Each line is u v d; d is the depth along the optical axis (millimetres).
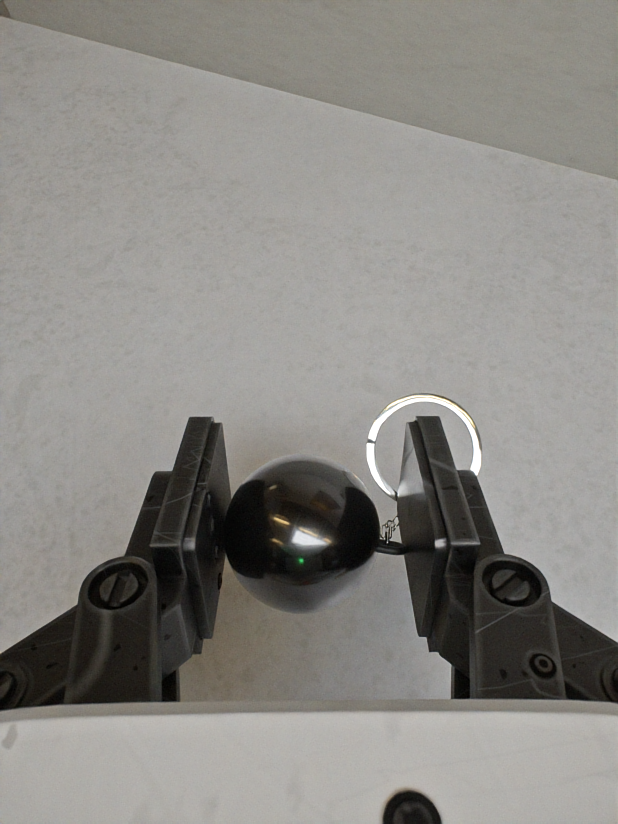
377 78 408
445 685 176
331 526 115
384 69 400
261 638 183
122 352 238
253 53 430
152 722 59
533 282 254
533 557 195
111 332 243
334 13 382
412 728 59
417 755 57
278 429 219
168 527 98
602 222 271
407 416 222
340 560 115
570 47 343
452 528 98
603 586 190
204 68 459
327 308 248
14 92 326
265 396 227
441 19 359
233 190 285
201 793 54
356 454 214
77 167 294
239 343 239
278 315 246
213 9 414
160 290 254
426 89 400
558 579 191
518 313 245
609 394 226
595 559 194
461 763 56
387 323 244
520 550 196
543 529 199
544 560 194
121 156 298
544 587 91
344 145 301
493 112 395
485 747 57
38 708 63
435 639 111
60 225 274
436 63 383
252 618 186
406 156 296
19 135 307
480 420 220
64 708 63
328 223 273
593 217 273
